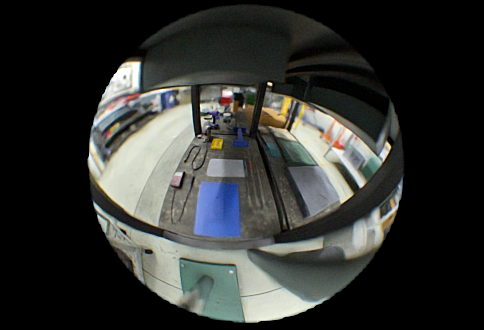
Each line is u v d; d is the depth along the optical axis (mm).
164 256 197
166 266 149
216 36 72
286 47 102
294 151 910
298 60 160
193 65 131
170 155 803
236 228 355
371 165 658
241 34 76
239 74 195
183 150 892
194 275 169
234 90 3121
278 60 143
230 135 960
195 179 515
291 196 524
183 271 164
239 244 304
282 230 469
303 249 356
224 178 560
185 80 221
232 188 512
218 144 779
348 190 778
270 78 189
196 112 699
